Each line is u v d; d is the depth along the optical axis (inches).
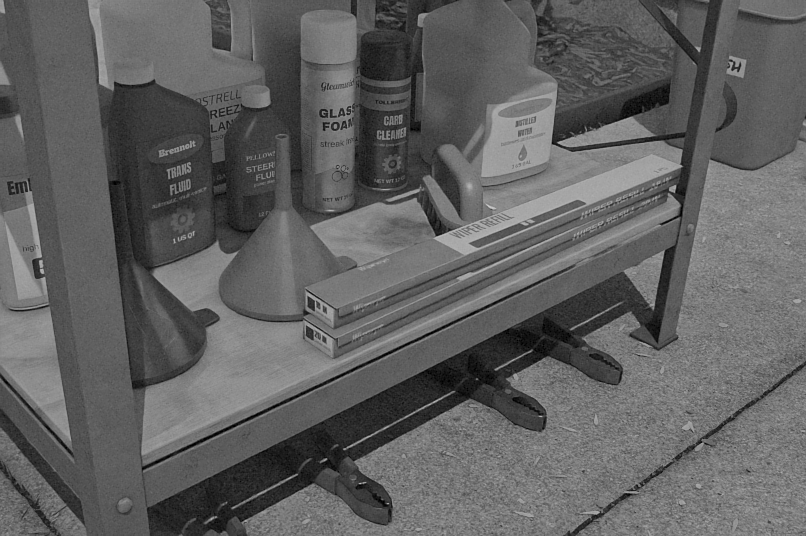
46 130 25.40
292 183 51.18
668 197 51.29
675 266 51.99
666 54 100.97
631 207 48.30
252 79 48.17
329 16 44.83
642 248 49.14
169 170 41.35
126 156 40.17
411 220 47.89
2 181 36.68
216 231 46.19
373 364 38.30
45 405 34.25
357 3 113.04
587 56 98.81
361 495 41.92
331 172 47.27
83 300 28.12
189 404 34.61
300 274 39.62
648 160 50.19
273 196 45.83
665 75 91.42
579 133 84.92
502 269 42.64
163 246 42.61
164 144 40.69
